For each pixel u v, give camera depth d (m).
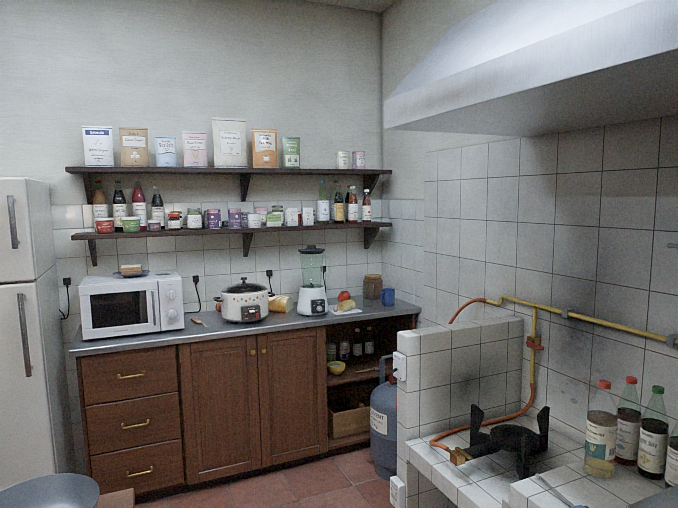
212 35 2.637
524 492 1.297
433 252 2.662
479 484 1.583
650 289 1.540
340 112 2.998
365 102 3.059
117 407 2.207
